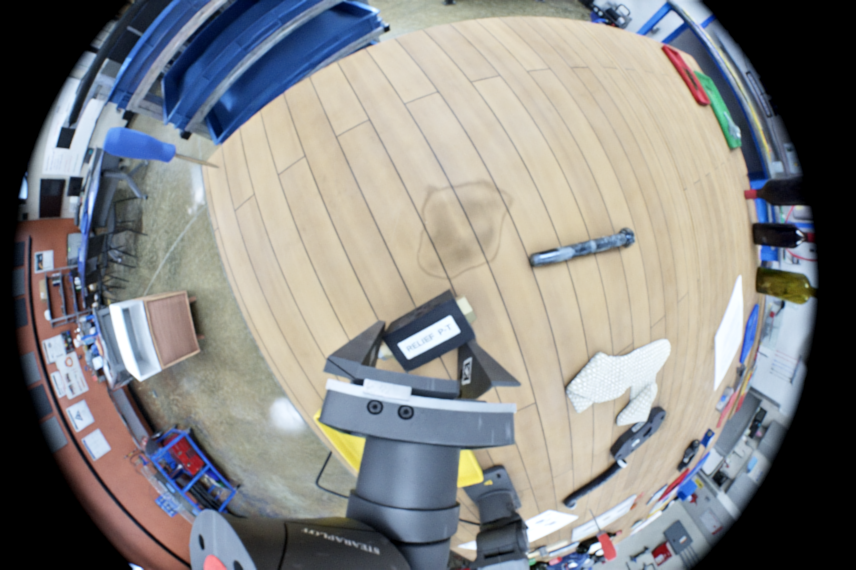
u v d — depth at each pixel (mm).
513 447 247
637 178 183
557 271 212
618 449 218
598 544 258
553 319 219
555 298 216
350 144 211
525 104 188
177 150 1151
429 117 201
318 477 323
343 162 215
